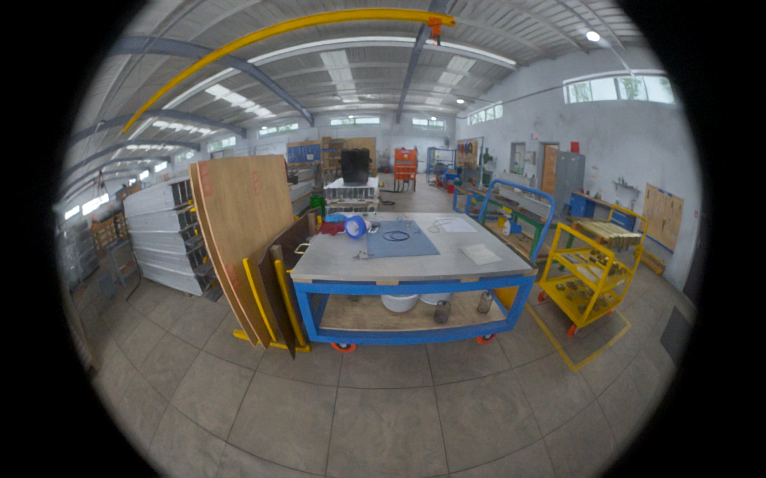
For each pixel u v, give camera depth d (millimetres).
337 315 1037
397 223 1300
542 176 5625
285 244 1030
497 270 748
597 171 2787
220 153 13055
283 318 893
